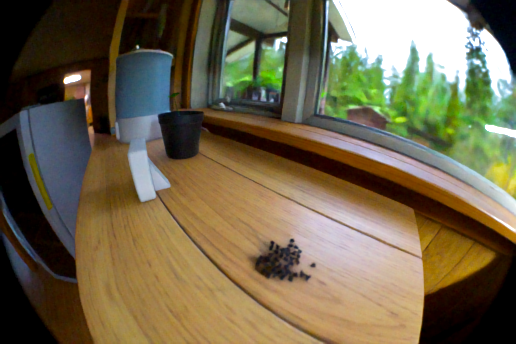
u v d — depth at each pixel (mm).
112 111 412
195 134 269
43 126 169
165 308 63
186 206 161
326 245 129
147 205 149
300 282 96
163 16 495
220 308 73
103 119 3024
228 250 119
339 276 98
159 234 119
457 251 138
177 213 149
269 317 71
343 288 88
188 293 78
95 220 105
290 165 294
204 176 226
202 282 88
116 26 263
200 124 276
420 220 212
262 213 167
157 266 90
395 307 61
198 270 97
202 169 245
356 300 76
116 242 95
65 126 299
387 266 99
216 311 71
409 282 77
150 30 906
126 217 125
